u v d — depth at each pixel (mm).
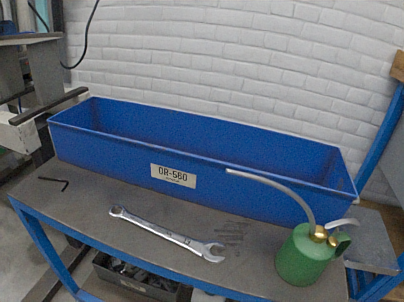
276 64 982
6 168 1298
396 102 796
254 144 520
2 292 719
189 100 1211
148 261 331
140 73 1209
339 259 350
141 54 1148
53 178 453
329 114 1020
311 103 1022
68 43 1232
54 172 477
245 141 523
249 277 321
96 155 460
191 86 1166
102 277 713
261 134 502
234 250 361
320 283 313
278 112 1098
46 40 440
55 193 424
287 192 238
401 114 810
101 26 1122
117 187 461
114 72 1254
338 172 430
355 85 909
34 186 432
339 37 832
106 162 461
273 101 1078
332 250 283
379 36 768
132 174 455
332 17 799
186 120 541
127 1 1009
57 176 467
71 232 372
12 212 1073
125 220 392
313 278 297
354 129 1012
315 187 342
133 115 579
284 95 1046
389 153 868
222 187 401
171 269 324
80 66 1297
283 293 300
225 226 402
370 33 776
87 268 896
